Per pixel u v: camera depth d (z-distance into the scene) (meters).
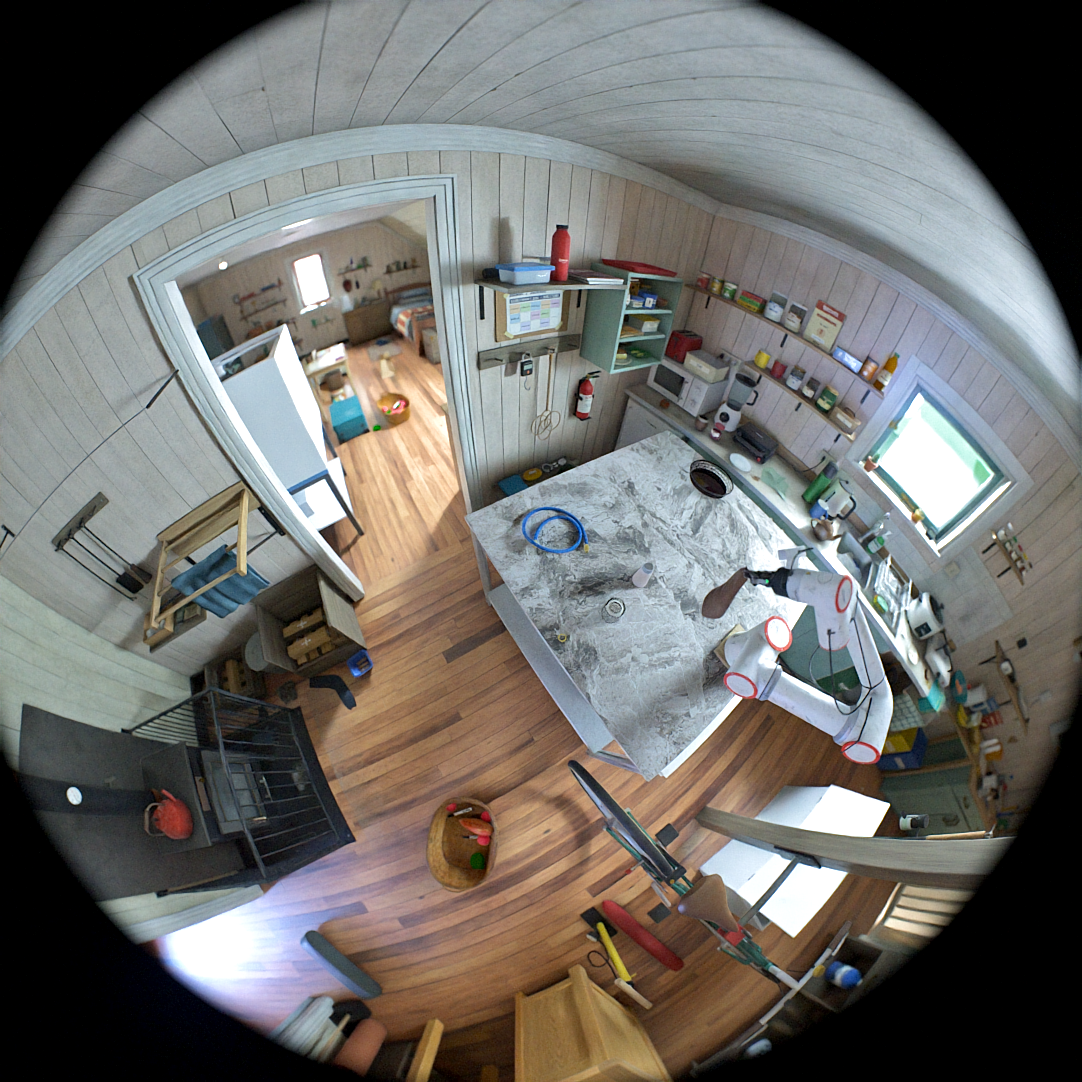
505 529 1.206
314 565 1.463
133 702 0.668
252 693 1.308
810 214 0.545
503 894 0.904
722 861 0.881
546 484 1.357
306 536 1.314
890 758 0.929
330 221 2.005
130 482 0.550
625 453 1.514
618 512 1.279
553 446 1.997
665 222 1.067
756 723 1.448
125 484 0.535
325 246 3.224
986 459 0.457
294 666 1.429
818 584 0.475
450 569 2.084
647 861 0.631
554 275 0.935
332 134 0.296
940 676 0.642
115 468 0.476
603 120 0.383
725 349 1.630
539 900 0.887
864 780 1.005
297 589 1.483
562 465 2.033
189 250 0.306
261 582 0.959
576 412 1.824
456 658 1.724
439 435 2.951
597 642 0.953
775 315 1.129
